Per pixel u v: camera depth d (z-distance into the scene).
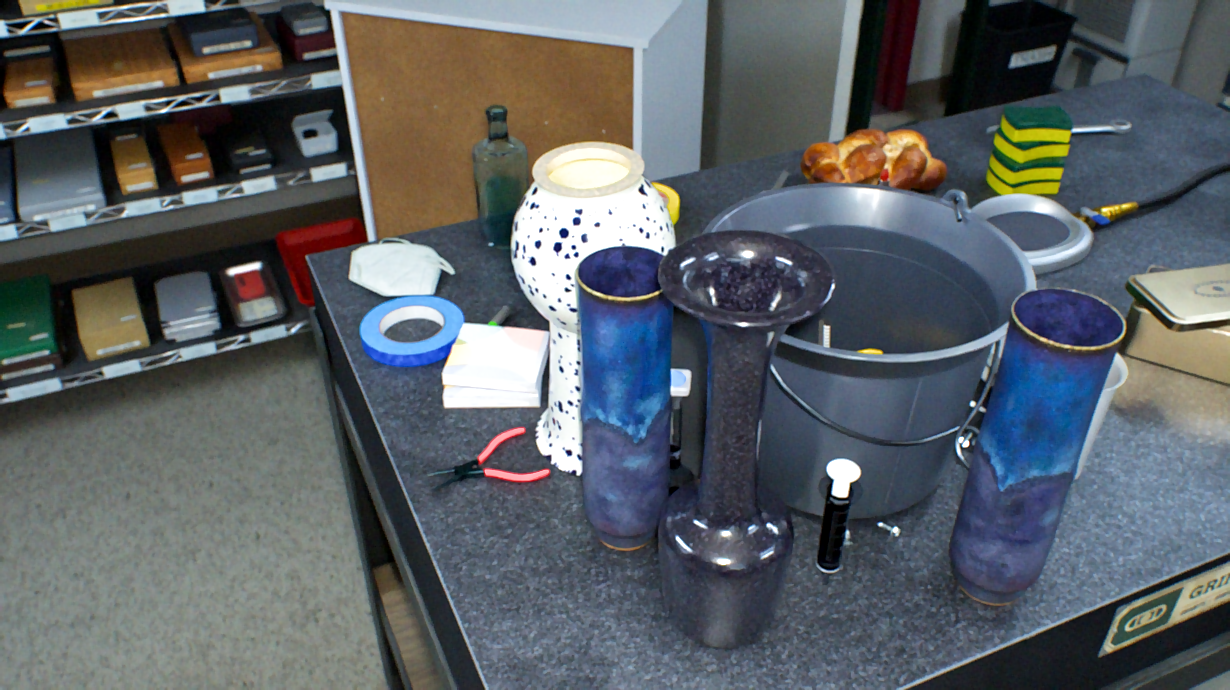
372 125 2.106
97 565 2.301
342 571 2.285
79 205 2.338
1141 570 1.017
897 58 4.042
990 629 0.961
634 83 1.864
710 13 3.226
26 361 2.526
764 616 0.929
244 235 3.332
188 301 2.693
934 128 1.794
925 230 1.122
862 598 0.989
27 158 2.479
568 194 0.941
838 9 2.595
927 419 0.984
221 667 2.091
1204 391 1.233
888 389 0.944
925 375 0.939
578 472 1.119
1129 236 1.511
